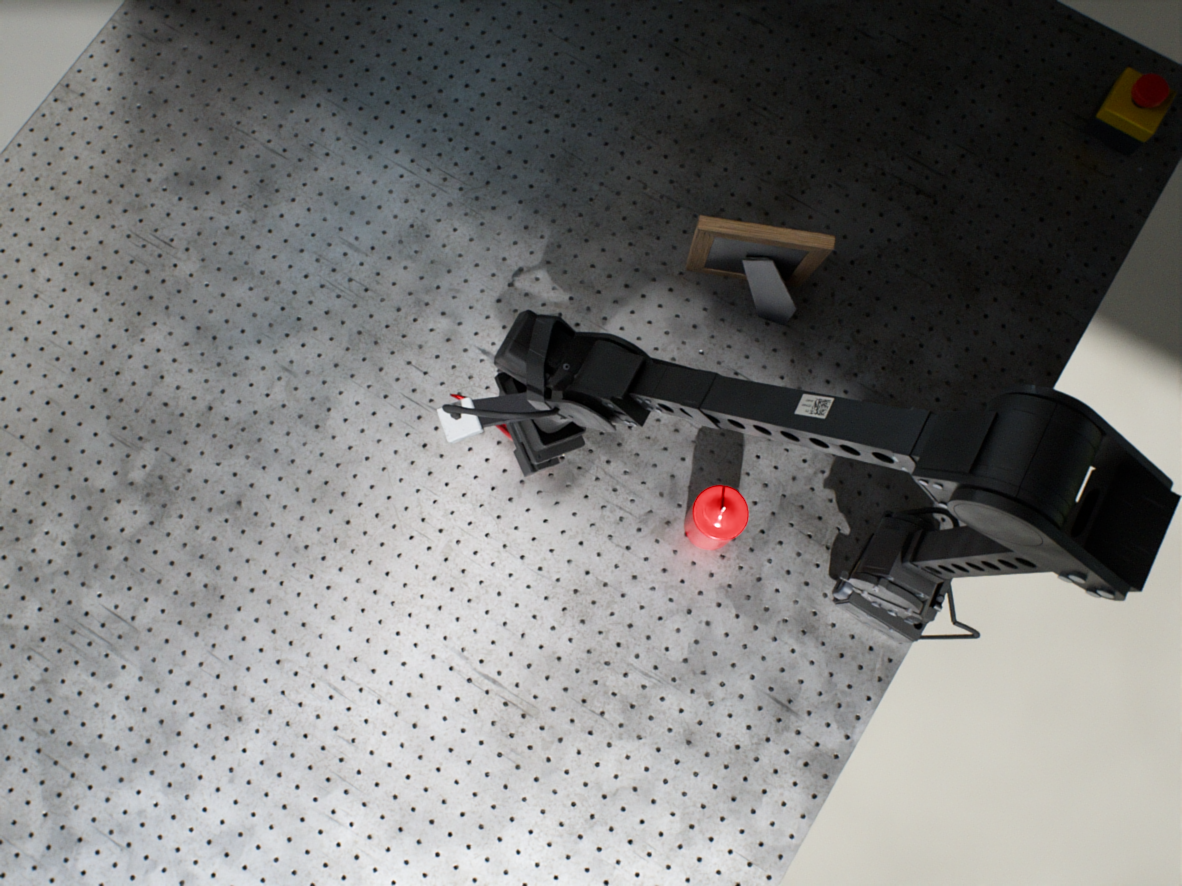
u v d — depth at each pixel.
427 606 1.102
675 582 1.104
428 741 1.072
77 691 1.087
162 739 1.075
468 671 1.087
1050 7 1.251
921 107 1.220
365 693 1.083
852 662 1.084
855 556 1.108
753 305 1.170
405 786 1.063
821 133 1.215
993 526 0.578
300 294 1.179
